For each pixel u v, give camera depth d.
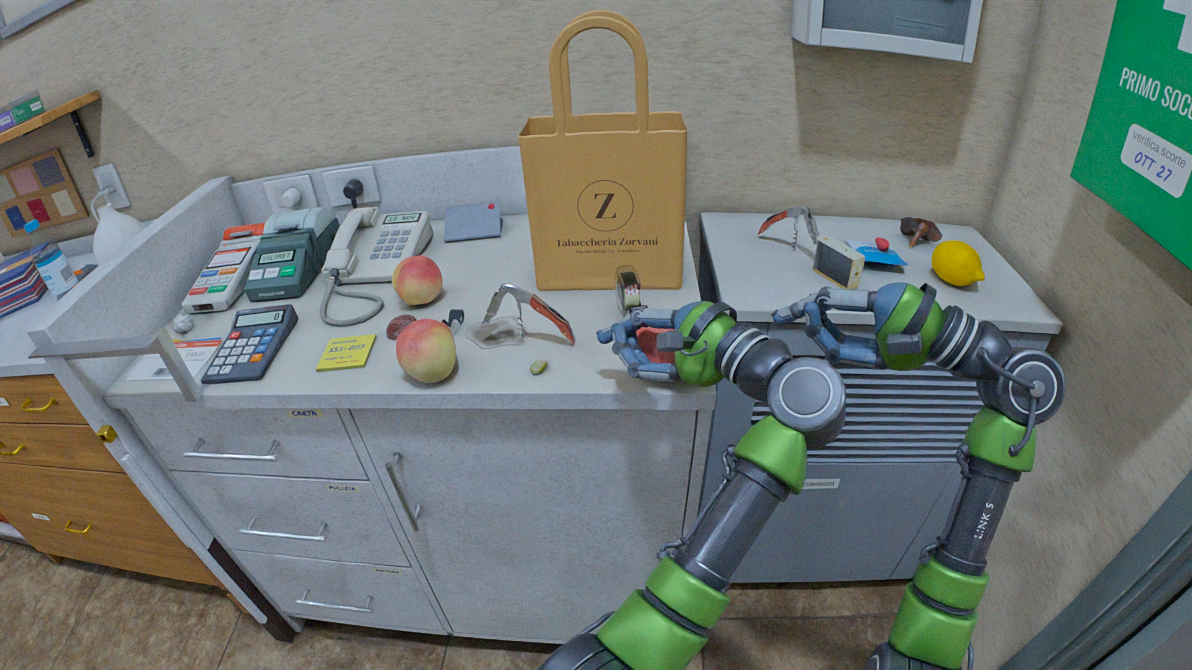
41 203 1.182
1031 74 0.780
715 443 1.047
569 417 0.766
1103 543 0.687
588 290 0.894
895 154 0.963
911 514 1.134
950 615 0.487
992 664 0.961
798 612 1.347
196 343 0.901
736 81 0.923
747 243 0.996
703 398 0.701
